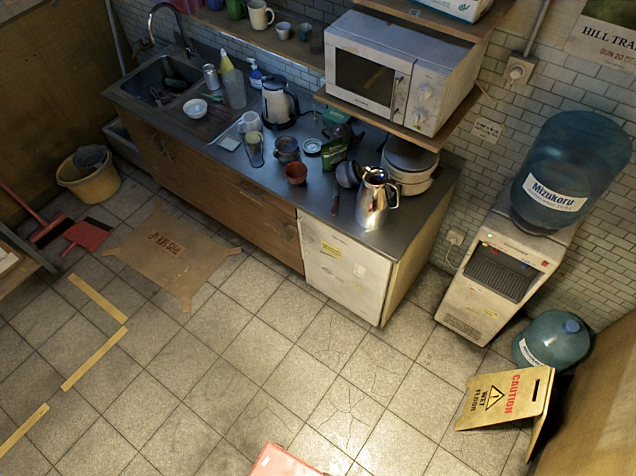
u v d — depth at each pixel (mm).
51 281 2631
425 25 1232
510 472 1978
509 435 2064
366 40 1304
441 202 1884
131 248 2740
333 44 1360
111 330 2439
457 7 1184
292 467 1643
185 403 2203
